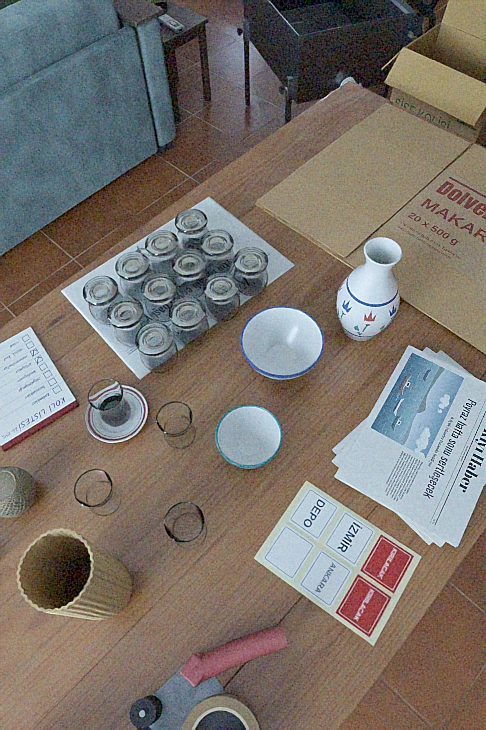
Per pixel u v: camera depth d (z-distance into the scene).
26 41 1.643
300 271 1.051
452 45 1.490
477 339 0.946
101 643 0.723
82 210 2.211
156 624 0.734
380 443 0.838
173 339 0.977
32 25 1.634
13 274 2.042
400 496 0.794
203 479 0.840
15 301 1.974
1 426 0.888
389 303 0.850
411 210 1.114
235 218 1.130
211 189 1.179
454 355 0.944
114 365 0.952
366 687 0.687
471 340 0.945
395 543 0.781
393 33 1.894
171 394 0.919
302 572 0.764
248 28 2.217
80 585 0.763
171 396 0.917
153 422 0.893
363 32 1.849
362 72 1.994
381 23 1.823
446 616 1.392
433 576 0.756
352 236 1.080
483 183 1.153
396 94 1.508
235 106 2.553
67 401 0.909
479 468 0.812
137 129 2.143
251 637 0.687
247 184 1.184
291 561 0.771
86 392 0.925
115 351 0.967
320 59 1.883
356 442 0.840
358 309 0.860
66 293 1.039
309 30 2.274
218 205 1.152
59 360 0.960
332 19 2.319
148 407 0.907
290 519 0.802
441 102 1.365
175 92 2.385
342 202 1.133
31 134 1.797
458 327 0.960
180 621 0.735
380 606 0.736
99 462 0.859
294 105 2.545
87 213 2.201
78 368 0.951
